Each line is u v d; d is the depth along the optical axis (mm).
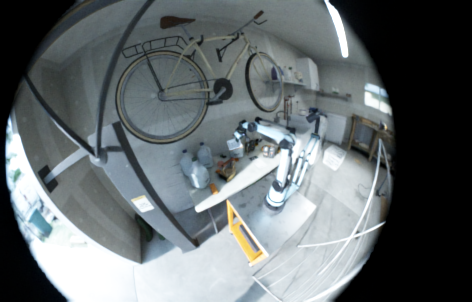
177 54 526
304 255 497
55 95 315
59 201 304
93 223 567
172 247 1051
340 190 772
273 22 577
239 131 745
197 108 1067
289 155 342
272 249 359
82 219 464
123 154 404
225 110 1183
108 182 985
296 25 437
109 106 741
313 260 382
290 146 327
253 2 318
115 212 979
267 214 550
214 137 1267
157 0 269
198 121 767
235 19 683
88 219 532
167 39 666
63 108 461
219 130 1255
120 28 418
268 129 494
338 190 800
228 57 930
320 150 1207
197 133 1174
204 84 675
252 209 620
